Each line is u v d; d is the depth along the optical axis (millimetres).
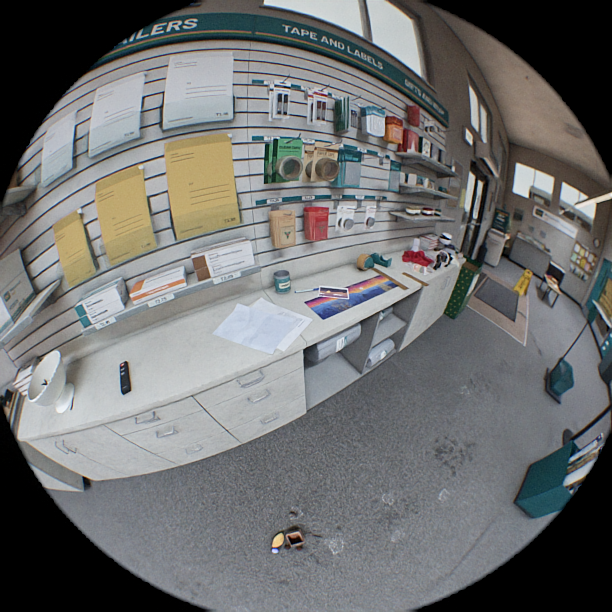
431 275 1201
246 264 787
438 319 2088
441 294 1585
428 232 1726
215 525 537
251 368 640
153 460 618
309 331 775
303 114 624
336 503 740
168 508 531
